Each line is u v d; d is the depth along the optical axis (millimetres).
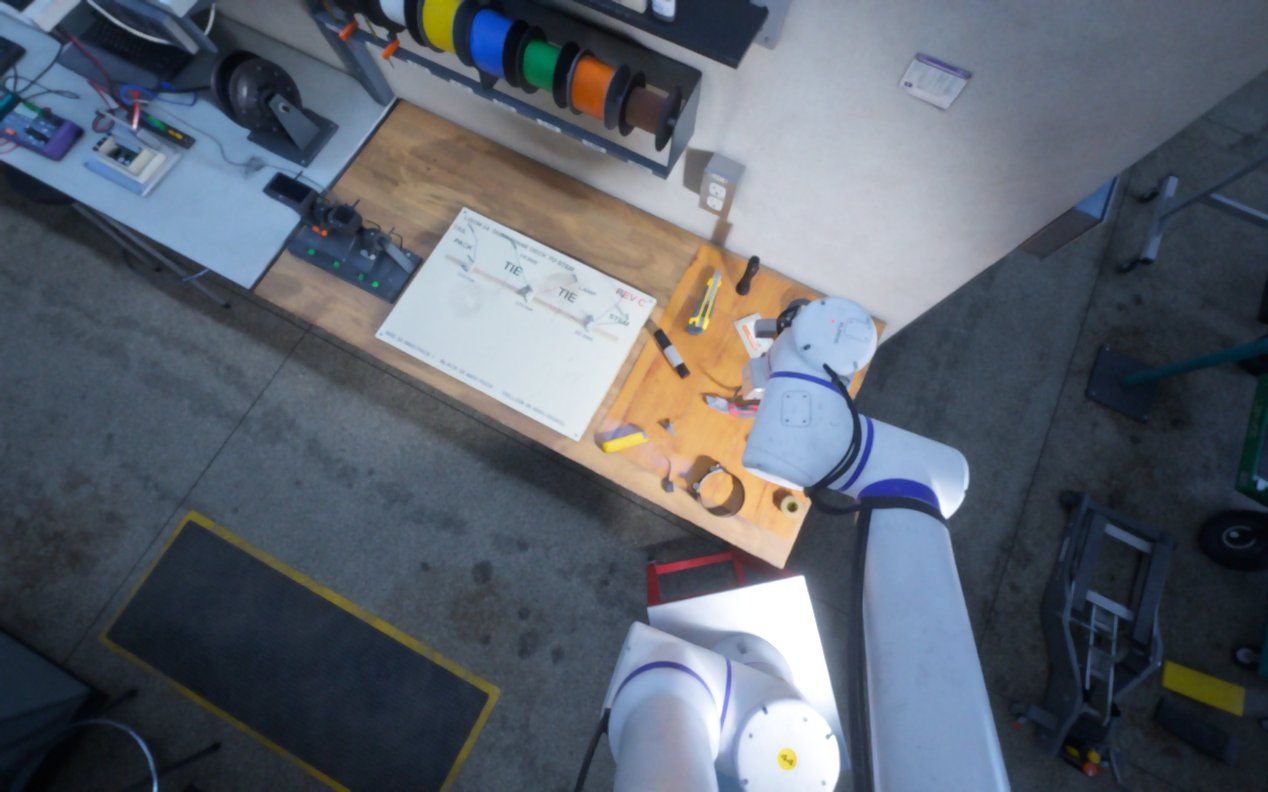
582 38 805
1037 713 1660
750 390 738
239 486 1899
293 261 1143
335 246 1145
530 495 1908
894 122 688
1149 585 1764
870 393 2026
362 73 1159
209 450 1929
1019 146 637
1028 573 1868
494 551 1857
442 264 1130
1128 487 1951
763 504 1027
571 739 1714
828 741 672
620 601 1822
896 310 1077
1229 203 1918
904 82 631
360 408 1978
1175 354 2087
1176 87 508
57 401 1966
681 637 962
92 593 1801
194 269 2110
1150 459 1979
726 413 1072
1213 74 486
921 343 2081
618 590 1831
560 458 1943
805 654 958
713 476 1039
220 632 1766
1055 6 496
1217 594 1860
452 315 1101
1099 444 1990
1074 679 1670
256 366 2013
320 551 1847
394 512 1885
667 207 1137
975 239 804
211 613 1780
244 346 2032
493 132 1200
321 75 1268
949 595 398
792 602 980
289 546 1850
